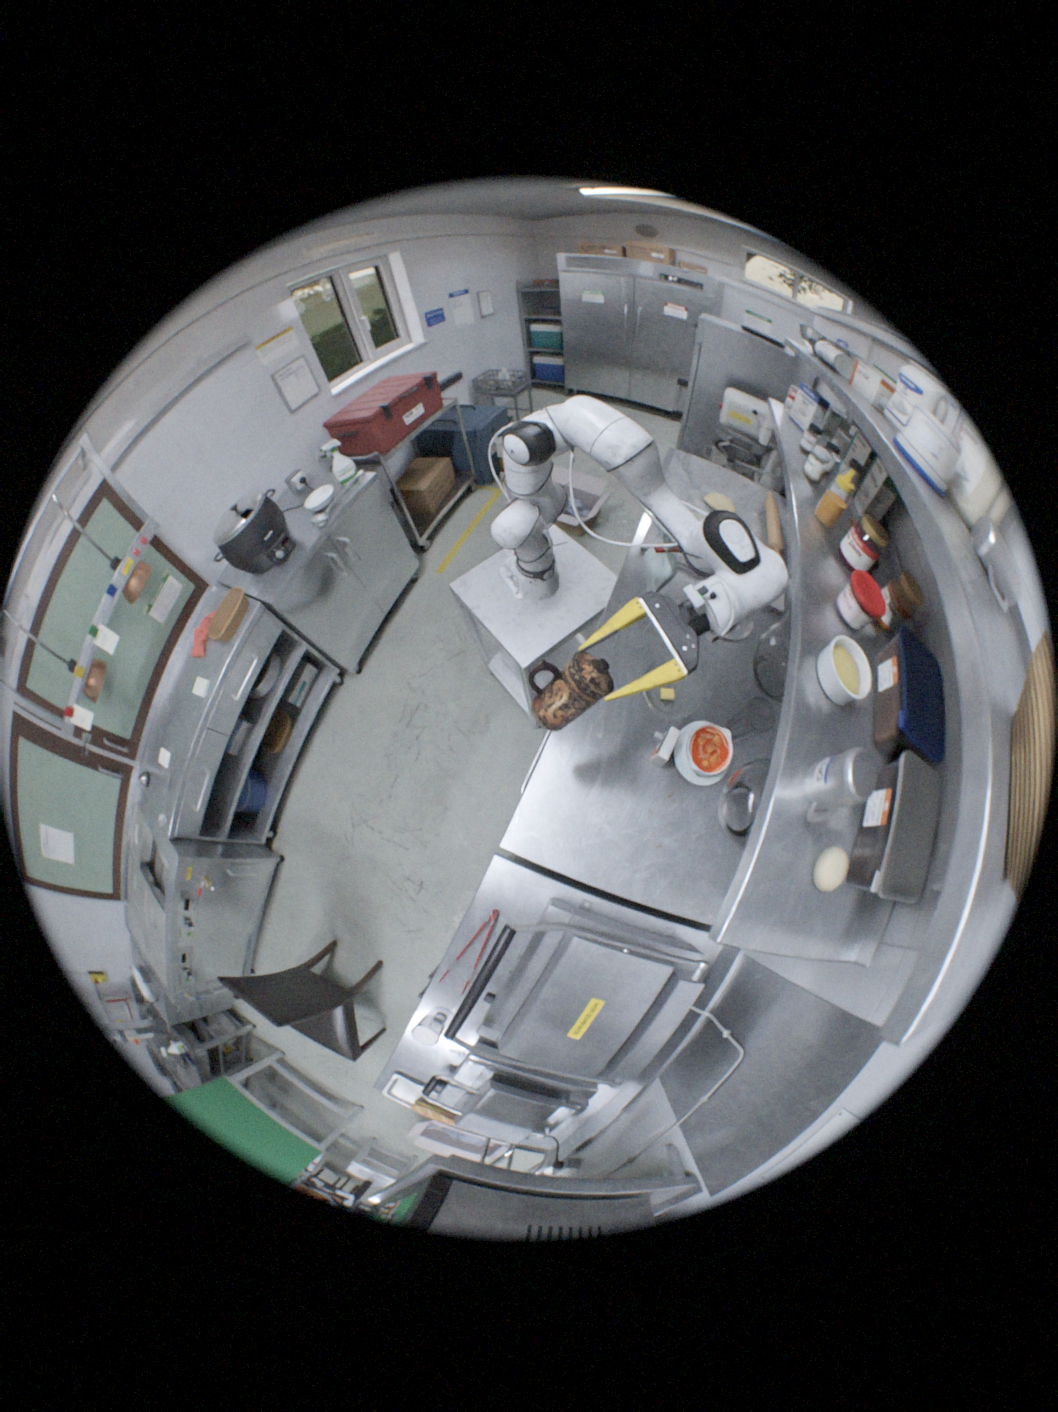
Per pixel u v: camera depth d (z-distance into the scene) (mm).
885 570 473
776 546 992
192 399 531
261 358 700
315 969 1536
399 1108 1139
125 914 786
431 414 1605
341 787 1871
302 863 1750
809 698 415
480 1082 565
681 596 1036
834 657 400
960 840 69
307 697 1874
